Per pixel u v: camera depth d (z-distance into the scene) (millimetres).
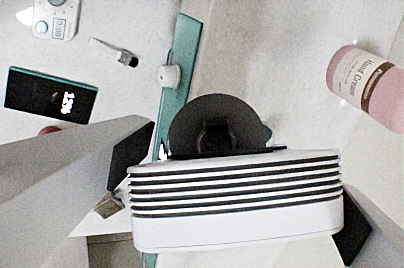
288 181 75
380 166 323
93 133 70
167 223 74
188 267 398
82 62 389
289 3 218
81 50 379
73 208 57
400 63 290
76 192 56
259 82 254
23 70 353
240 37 221
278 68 252
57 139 59
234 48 225
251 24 218
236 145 187
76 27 359
